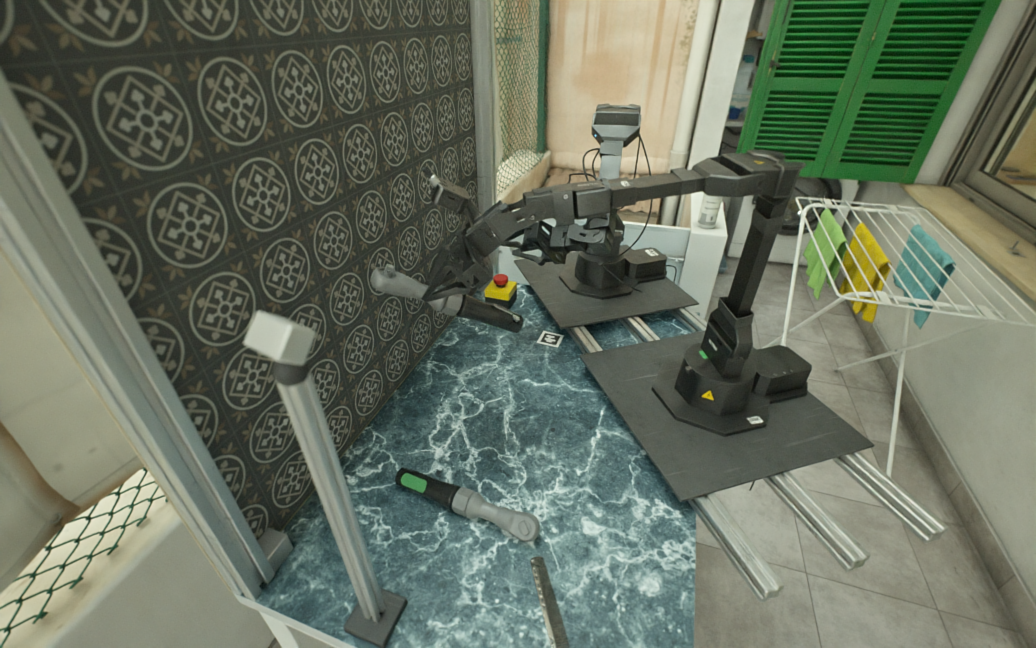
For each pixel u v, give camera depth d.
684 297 1.207
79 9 0.370
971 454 1.578
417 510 0.741
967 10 1.864
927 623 1.299
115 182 0.416
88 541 0.830
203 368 0.534
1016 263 1.544
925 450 1.796
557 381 0.995
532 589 0.638
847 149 2.252
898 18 1.934
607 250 0.919
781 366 0.886
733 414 0.845
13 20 0.336
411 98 0.837
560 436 0.866
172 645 0.910
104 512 0.878
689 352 0.880
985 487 1.495
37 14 0.347
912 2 1.898
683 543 0.690
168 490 0.510
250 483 0.636
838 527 0.675
